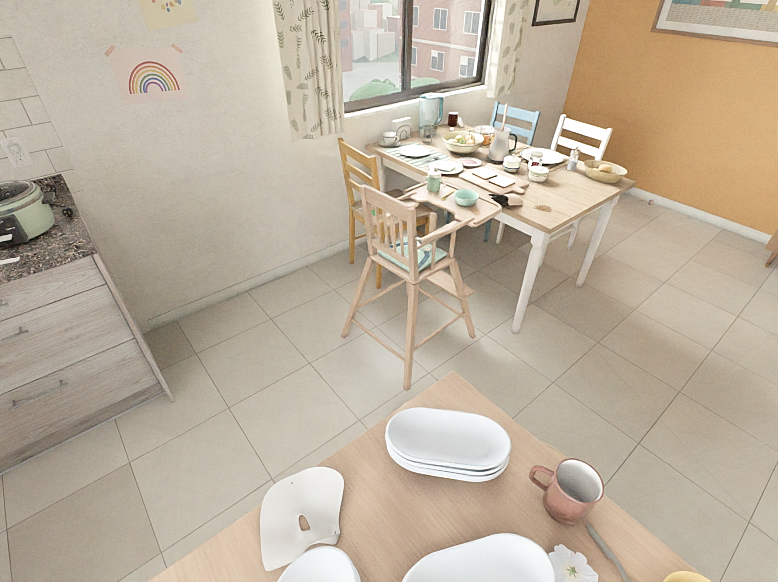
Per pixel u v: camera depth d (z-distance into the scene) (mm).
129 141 1855
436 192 2097
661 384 2095
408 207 1603
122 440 1829
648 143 3568
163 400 2001
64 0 1491
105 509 1590
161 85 1825
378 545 697
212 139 2086
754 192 3119
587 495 733
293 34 1960
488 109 3328
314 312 2518
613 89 3612
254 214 2450
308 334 2369
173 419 1917
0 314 1359
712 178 3300
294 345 2300
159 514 1581
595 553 687
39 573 1411
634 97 3508
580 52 3700
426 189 2124
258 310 2528
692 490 1663
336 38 2073
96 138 1769
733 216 3289
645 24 3233
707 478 1703
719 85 3027
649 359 2230
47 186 1719
